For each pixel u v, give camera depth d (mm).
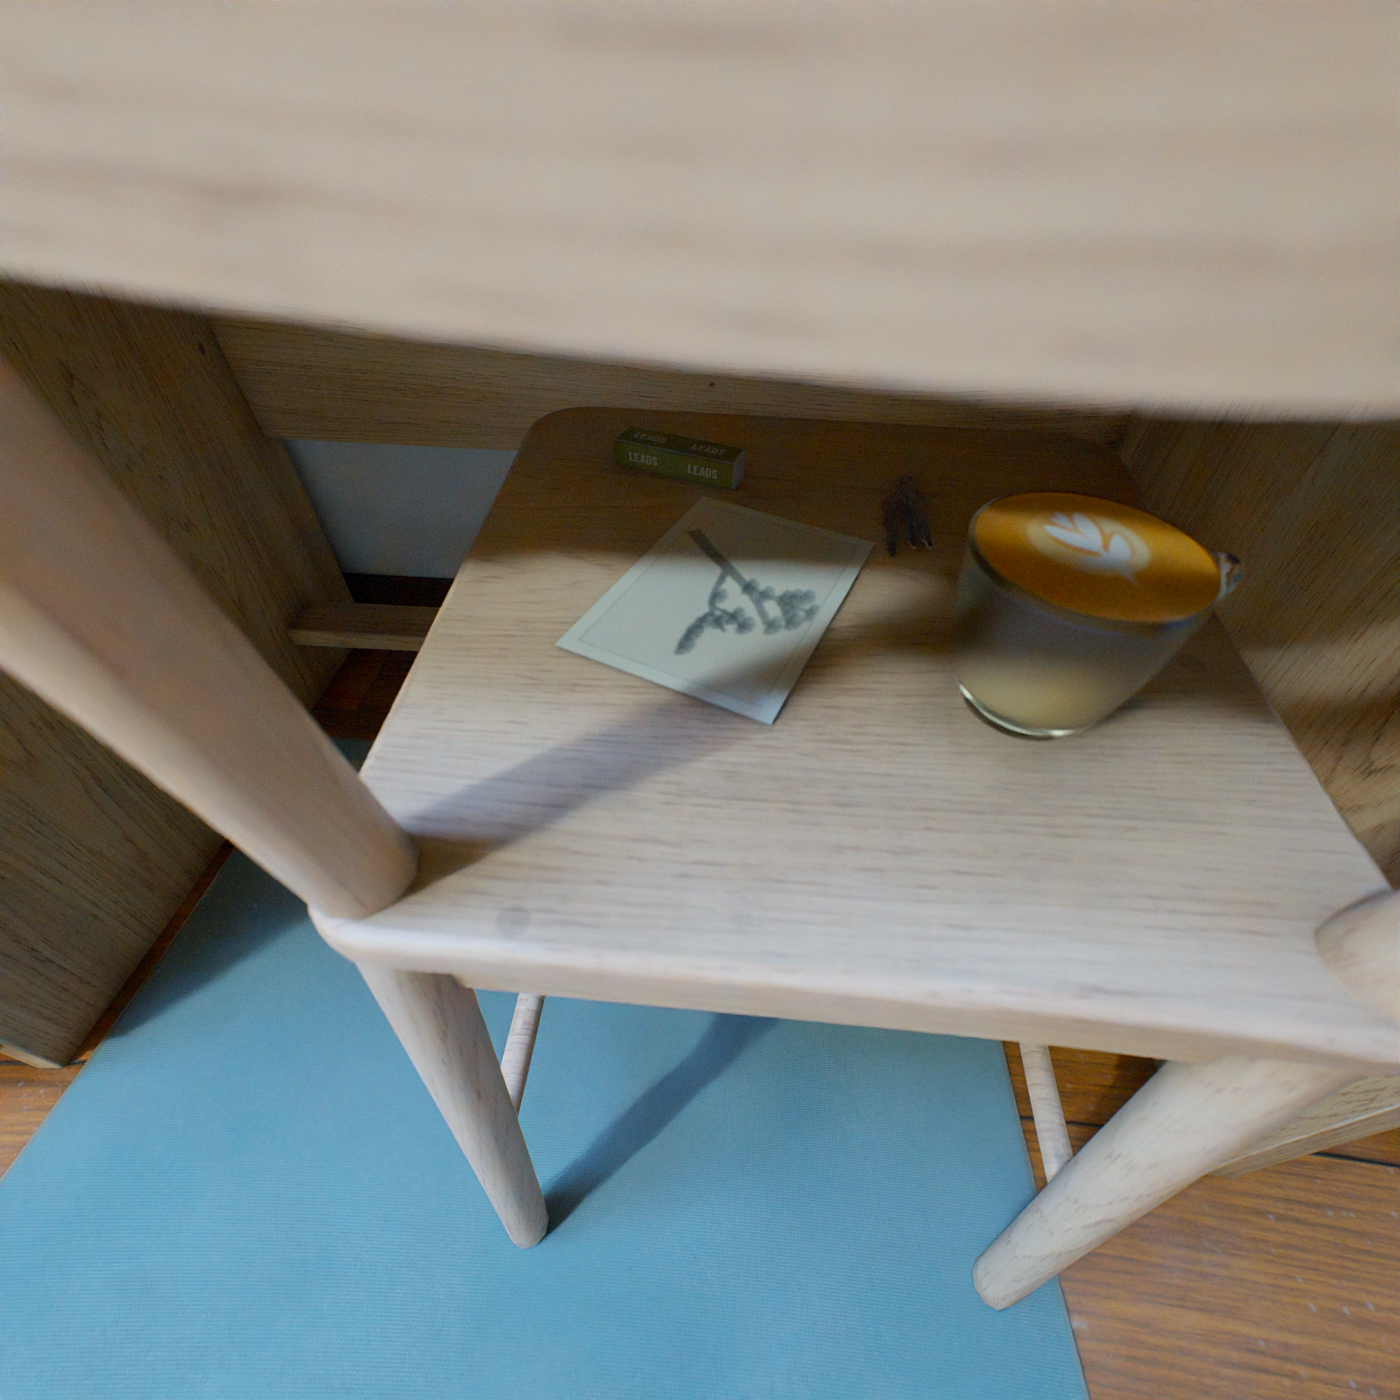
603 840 238
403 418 739
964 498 411
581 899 222
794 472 429
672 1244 507
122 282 64
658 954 210
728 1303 486
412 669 298
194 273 61
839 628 322
